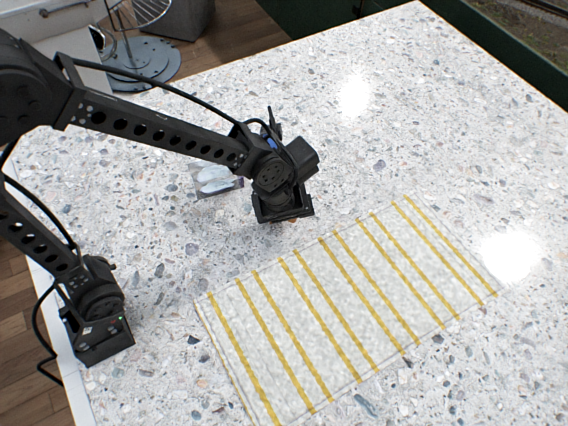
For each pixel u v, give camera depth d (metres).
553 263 0.929
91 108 0.457
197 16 2.568
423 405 0.766
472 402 0.771
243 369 0.790
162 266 0.906
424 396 0.774
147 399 0.762
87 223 0.960
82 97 0.443
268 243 0.942
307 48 1.324
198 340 0.821
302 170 0.775
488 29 1.425
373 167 1.067
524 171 1.070
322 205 1.001
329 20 2.188
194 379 0.782
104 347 0.764
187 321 0.841
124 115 0.489
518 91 1.235
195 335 0.827
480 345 0.828
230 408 0.757
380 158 1.084
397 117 1.166
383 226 0.968
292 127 1.137
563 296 0.887
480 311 0.866
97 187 1.016
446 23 1.413
